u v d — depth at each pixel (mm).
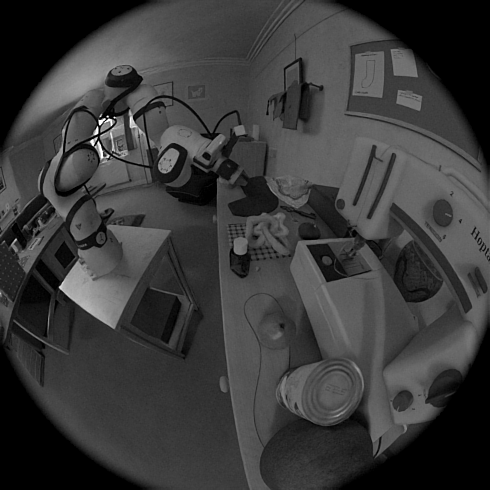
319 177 732
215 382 633
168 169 334
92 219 287
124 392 455
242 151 1428
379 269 217
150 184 2646
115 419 275
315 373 103
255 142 1372
